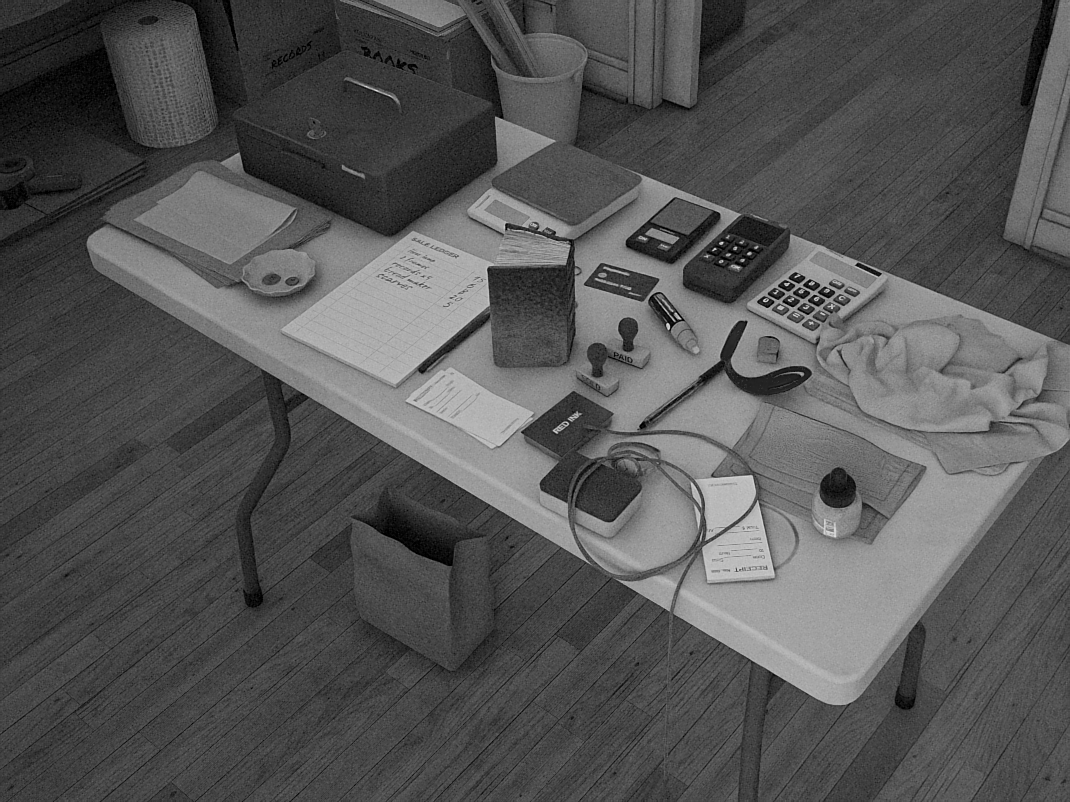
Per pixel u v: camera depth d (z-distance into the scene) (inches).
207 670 86.07
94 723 83.28
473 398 61.09
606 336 64.33
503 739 81.34
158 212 73.40
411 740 81.52
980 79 140.97
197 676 85.74
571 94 128.07
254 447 101.85
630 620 87.94
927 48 146.61
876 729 80.95
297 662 86.30
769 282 67.13
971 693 82.67
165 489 98.75
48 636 88.64
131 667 86.47
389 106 73.98
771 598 51.75
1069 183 112.27
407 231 71.71
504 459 58.13
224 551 93.85
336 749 81.22
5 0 107.75
